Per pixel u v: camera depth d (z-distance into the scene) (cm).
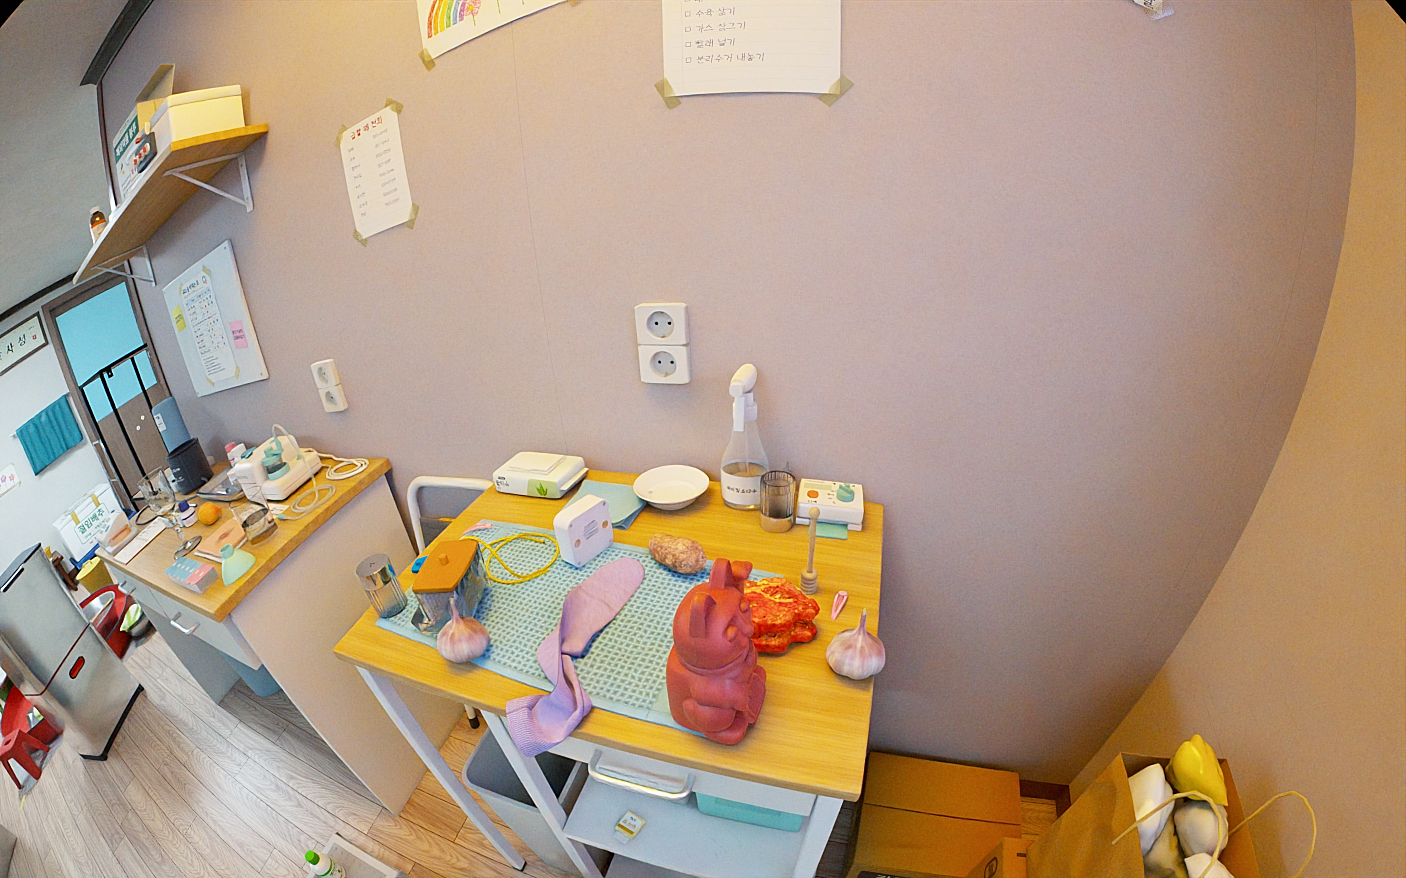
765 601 54.2
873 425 68.2
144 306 83.4
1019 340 53.7
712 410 73.8
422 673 53.8
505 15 37.5
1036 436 61.0
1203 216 32.7
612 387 75.4
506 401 81.8
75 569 224.3
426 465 96.5
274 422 100.7
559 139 50.8
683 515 74.1
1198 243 35.3
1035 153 37.7
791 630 54.0
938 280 52.6
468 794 84.9
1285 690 42.3
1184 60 20.3
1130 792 43.9
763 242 55.8
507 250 63.5
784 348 64.7
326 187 58.3
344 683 96.0
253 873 97.4
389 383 84.9
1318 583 37.6
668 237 58.1
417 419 89.1
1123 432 55.4
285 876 98.6
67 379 180.4
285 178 57.0
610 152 51.2
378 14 35.7
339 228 63.9
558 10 37.1
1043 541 70.6
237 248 68.3
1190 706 65.1
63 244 101.5
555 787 113.1
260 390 94.7
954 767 105.5
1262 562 50.0
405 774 117.4
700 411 74.5
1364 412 26.8
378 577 56.3
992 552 74.9
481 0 35.6
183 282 74.5
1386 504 24.9
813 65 38.4
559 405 79.9
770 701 49.9
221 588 67.6
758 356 66.5
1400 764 19.9
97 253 50.2
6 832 71.9
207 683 135.2
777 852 70.9
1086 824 51.4
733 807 67.9
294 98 45.3
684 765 46.7
